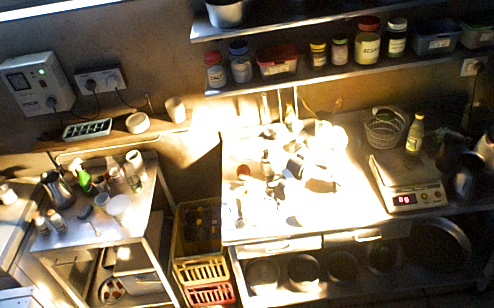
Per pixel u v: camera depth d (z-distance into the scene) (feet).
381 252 7.043
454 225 7.390
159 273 6.792
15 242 6.086
